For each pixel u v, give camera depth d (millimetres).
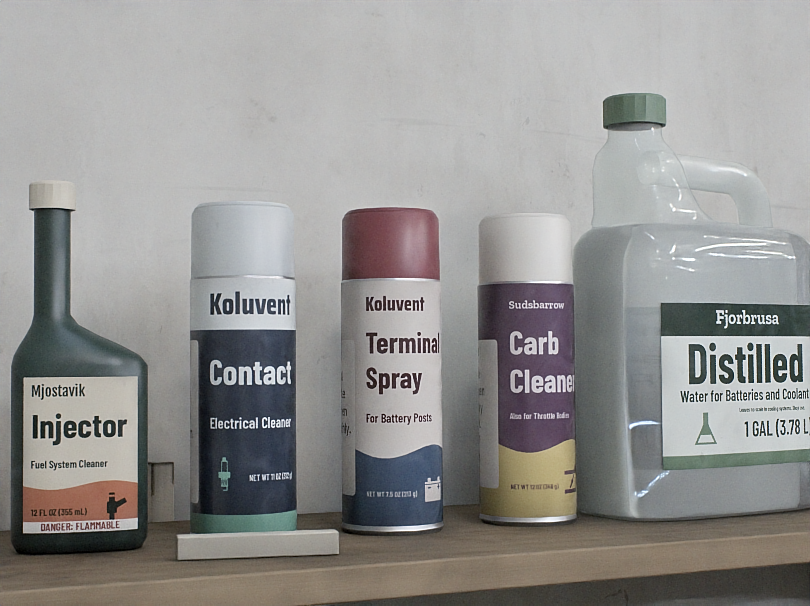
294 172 1025
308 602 728
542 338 906
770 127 1210
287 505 835
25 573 720
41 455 785
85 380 792
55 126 953
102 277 962
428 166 1070
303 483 1018
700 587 1159
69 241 810
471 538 845
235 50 1009
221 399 822
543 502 902
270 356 828
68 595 677
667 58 1167
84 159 961
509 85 1103
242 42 1012
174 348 982
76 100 960
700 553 833
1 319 933
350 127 1045
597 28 1140
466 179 1084
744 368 948
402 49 1065
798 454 974
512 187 1100
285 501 833
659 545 821
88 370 794
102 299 962
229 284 824
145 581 694
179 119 990
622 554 810
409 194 1063
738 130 1195
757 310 957
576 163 1126
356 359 871
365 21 1053
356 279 874
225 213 827
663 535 853
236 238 826
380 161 1054
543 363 906
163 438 976
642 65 1157
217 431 822
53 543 785
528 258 908
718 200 1183
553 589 1101
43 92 951
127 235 971
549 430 905
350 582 739
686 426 921
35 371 788
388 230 868
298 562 751
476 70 1091
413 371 866
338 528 900
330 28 1041
